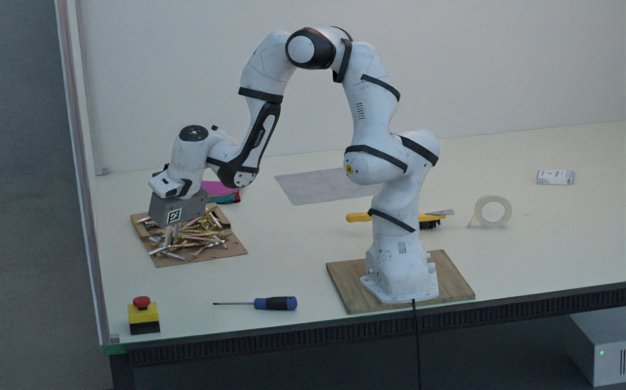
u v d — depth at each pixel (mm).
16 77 4233
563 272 3266
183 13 4110
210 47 4158
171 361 3041
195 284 3310
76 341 4544
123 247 3577
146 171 4211
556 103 4433
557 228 3557
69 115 2815
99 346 4564
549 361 4185
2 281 4430
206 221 3727
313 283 3283
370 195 3889
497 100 4390
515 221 3625
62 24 2754
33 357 4533
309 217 3738
